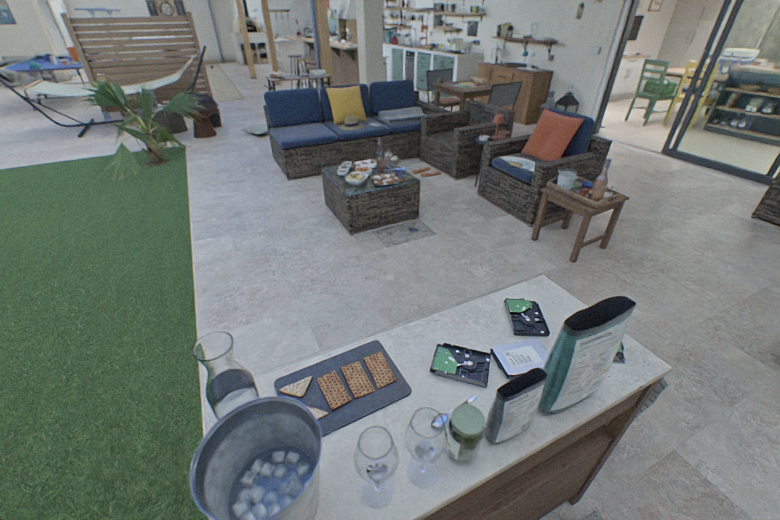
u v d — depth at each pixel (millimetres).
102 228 3220
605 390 892
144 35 6268
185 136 5603
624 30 4764
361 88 4561
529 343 993
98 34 6009
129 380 1884
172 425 1674
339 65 7412
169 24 6339
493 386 904
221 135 5632
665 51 7719
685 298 2381
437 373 924
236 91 8796
